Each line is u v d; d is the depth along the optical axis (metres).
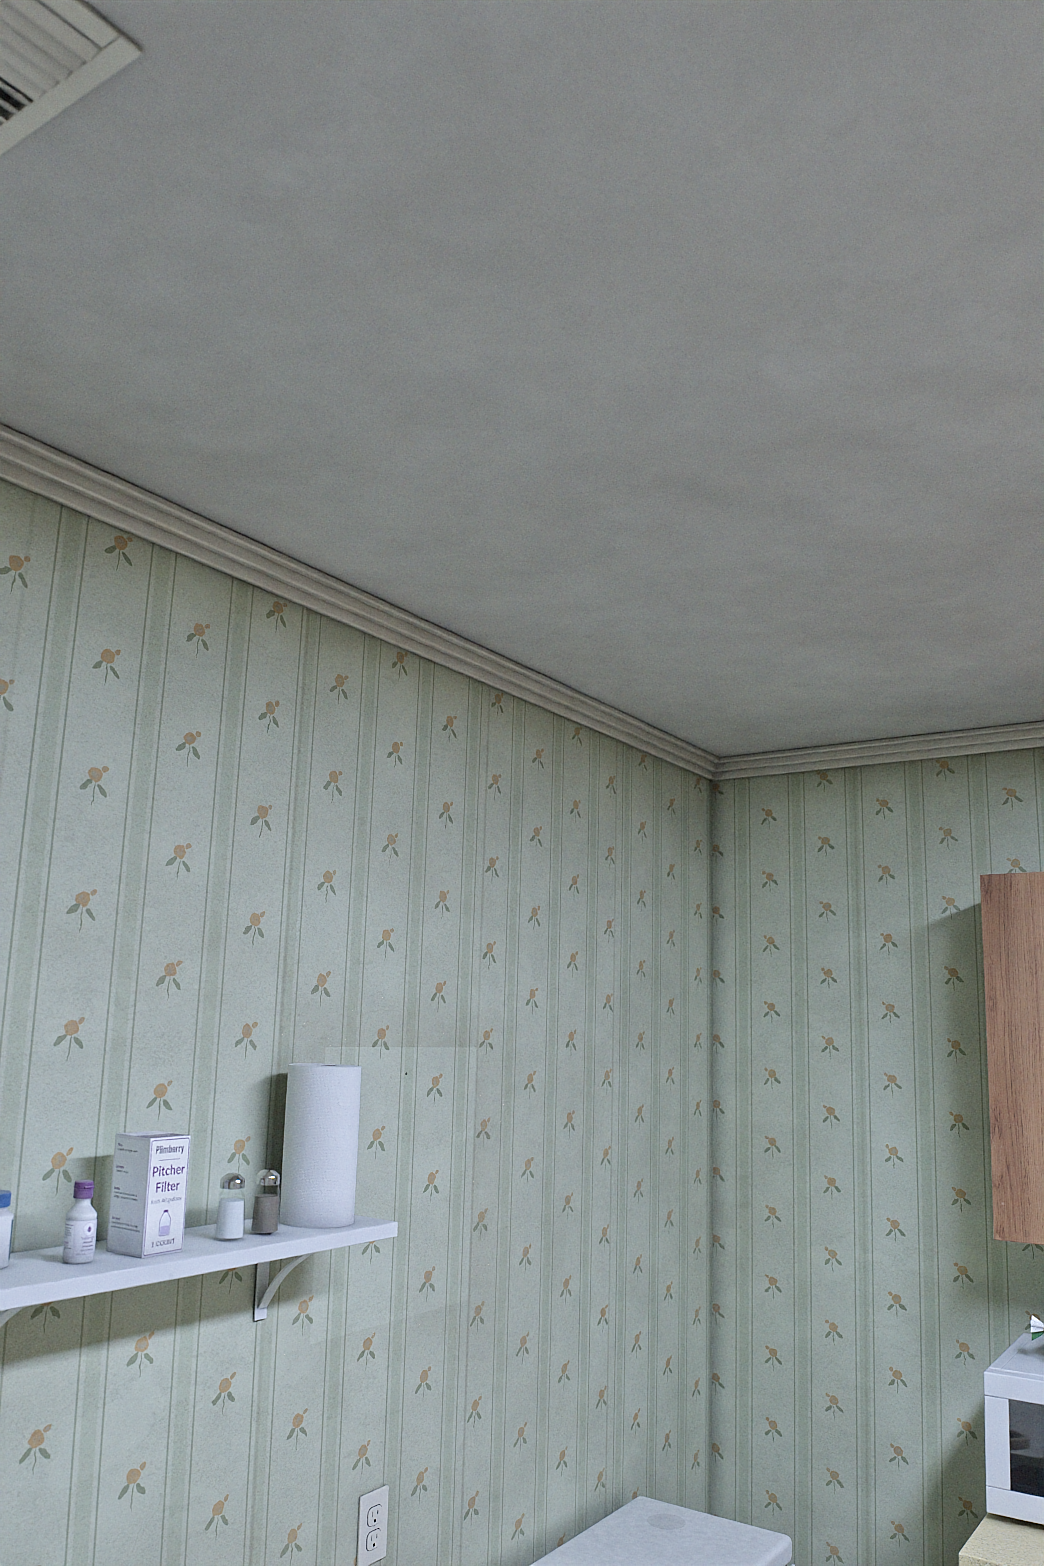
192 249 1.116
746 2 0.820
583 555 1.836
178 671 1.715
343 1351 1.862
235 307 1.210
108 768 1.599
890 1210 2.737
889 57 0.863
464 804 2.267
